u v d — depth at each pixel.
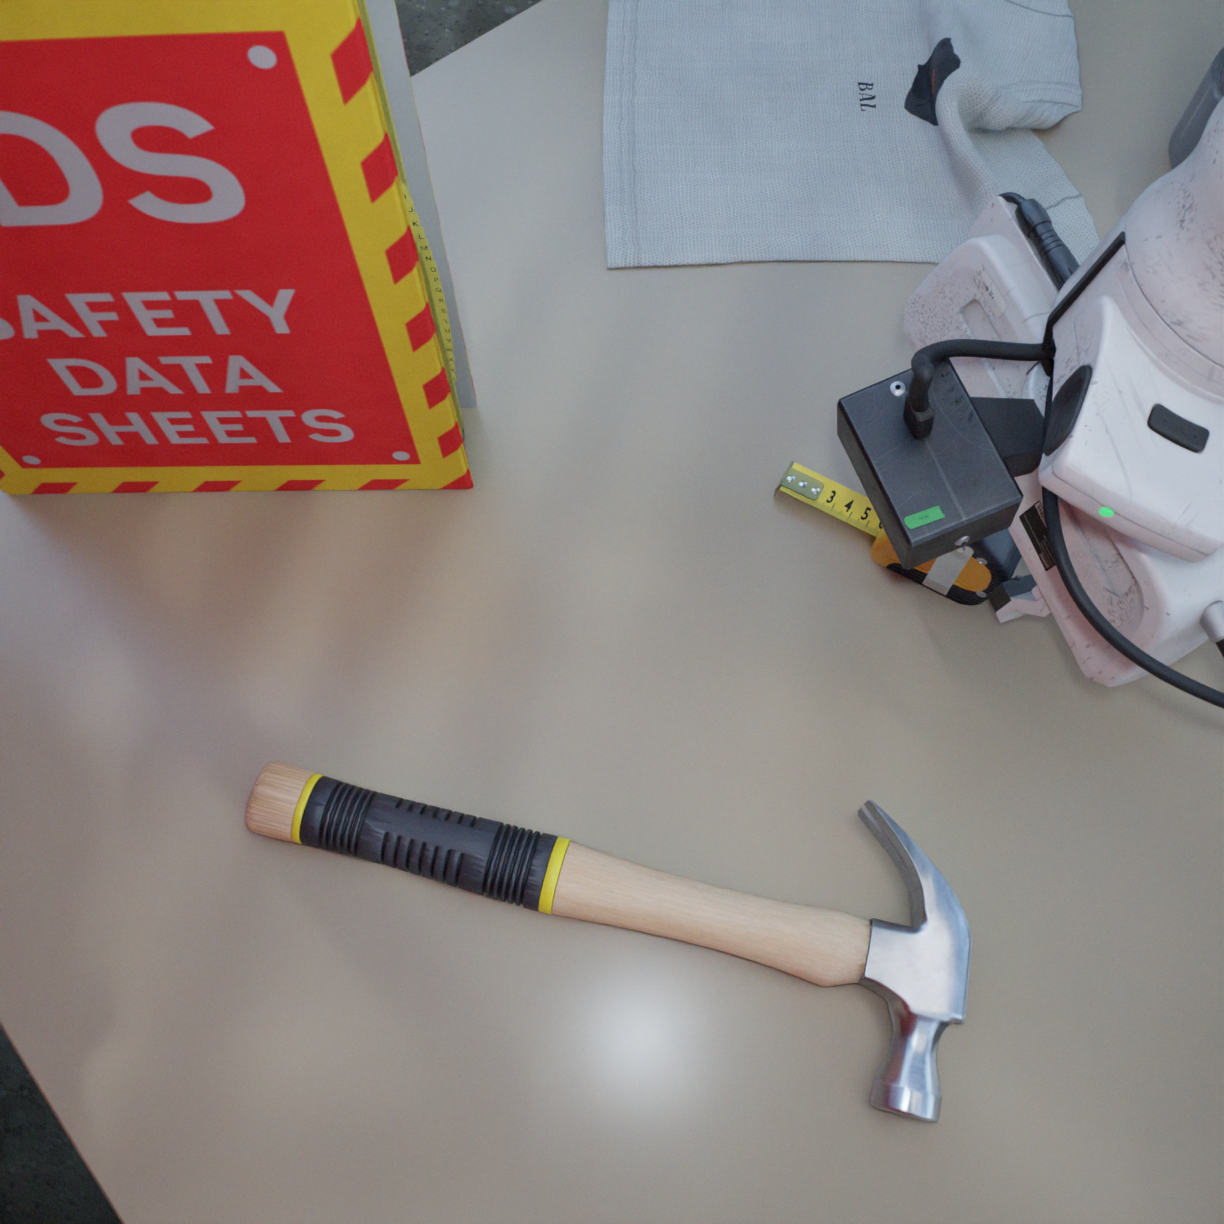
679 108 0.694
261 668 0.551
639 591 0.567
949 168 0.671
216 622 0.561
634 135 0.685
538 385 0.616
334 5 0.318
